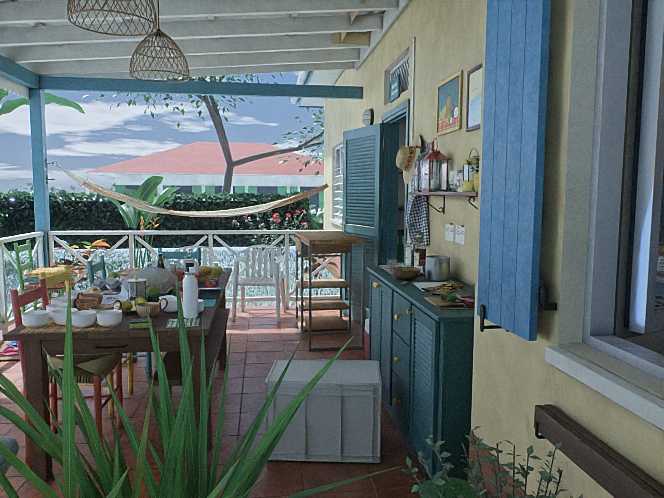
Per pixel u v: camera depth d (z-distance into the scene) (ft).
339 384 9.073
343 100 26.048
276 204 20.091
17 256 16.876
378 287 11.660
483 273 6.176
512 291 5.540
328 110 31.835
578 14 4.887
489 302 6.040
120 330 8.272
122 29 16.001
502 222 5.728
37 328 8.349
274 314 20.436
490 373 6.705
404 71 15.861
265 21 16.516
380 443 9.292
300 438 9.235
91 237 46.963
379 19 16.963
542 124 5.060
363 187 18.610
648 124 4.960
